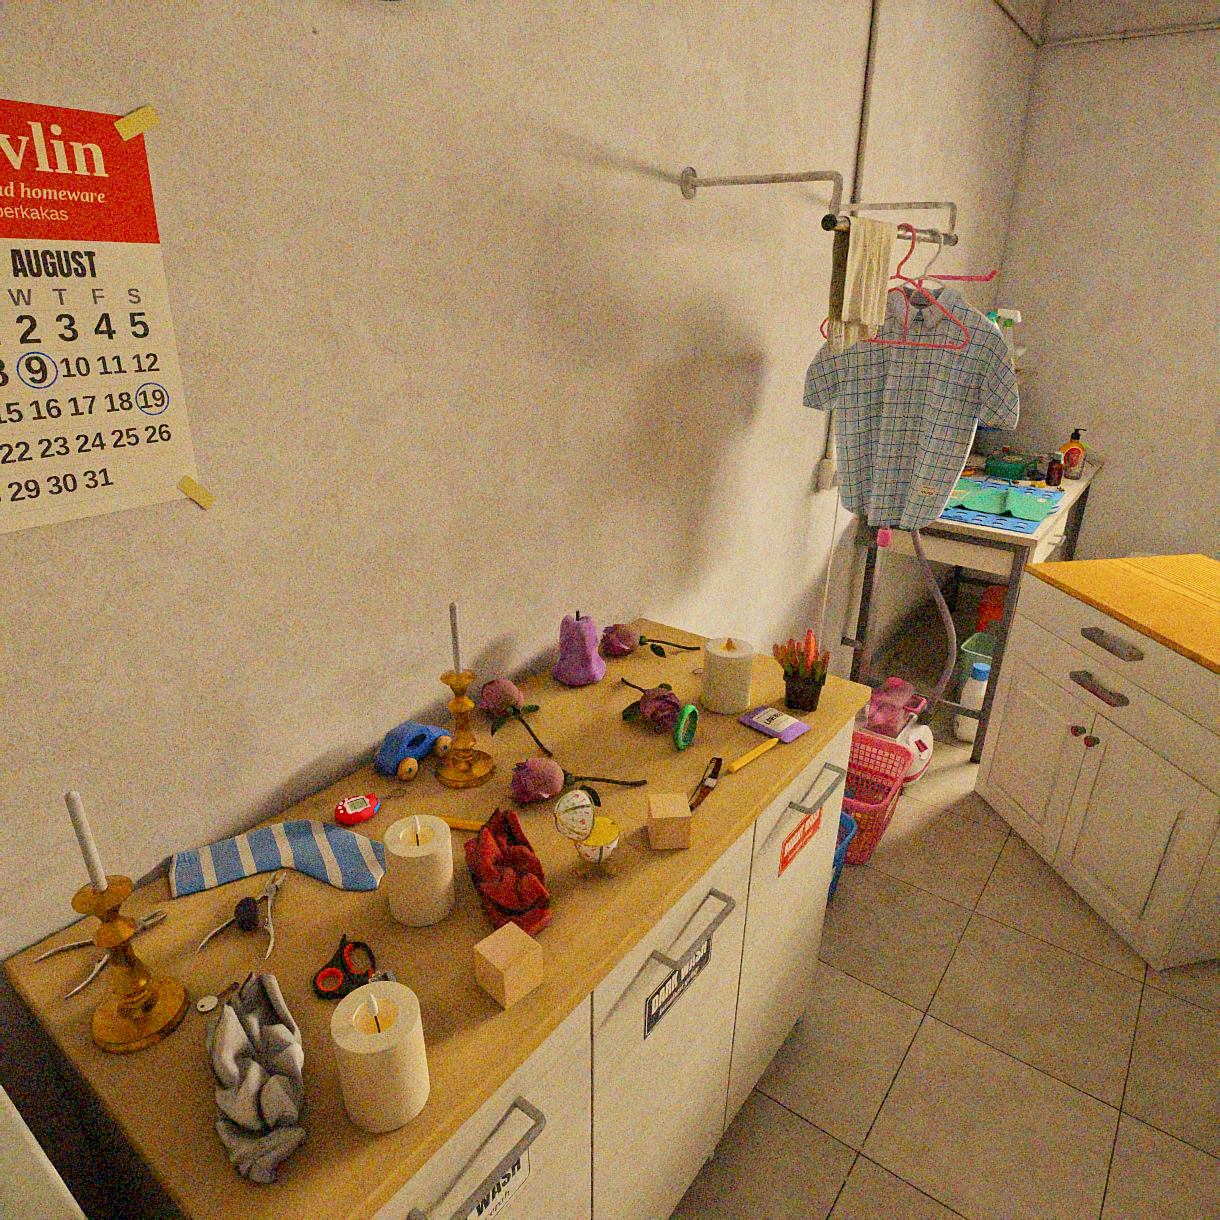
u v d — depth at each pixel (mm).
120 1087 718
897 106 2184
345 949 864
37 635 814
